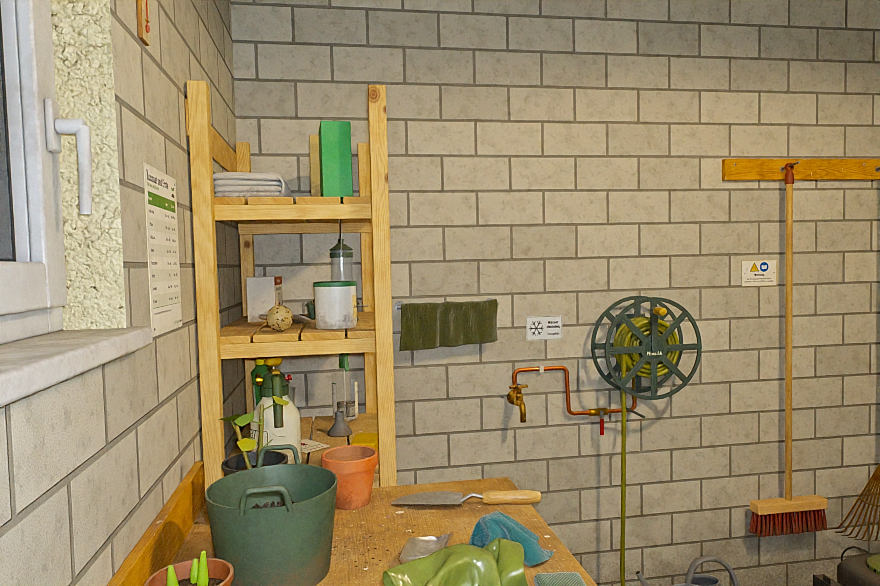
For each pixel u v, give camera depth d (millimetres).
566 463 2350
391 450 1477
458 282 2250
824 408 2523
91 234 931
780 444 2497
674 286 2390
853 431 2550
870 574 1993
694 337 2414
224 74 1905
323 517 985
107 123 928
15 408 616
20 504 620
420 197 2213
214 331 1398
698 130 2378
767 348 2468
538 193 2284
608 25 2300
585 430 2357
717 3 2367
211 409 1405
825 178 2450
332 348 1483
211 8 1729
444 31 2201
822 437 2527
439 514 1260
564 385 2335
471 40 2218
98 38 921
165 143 1202
